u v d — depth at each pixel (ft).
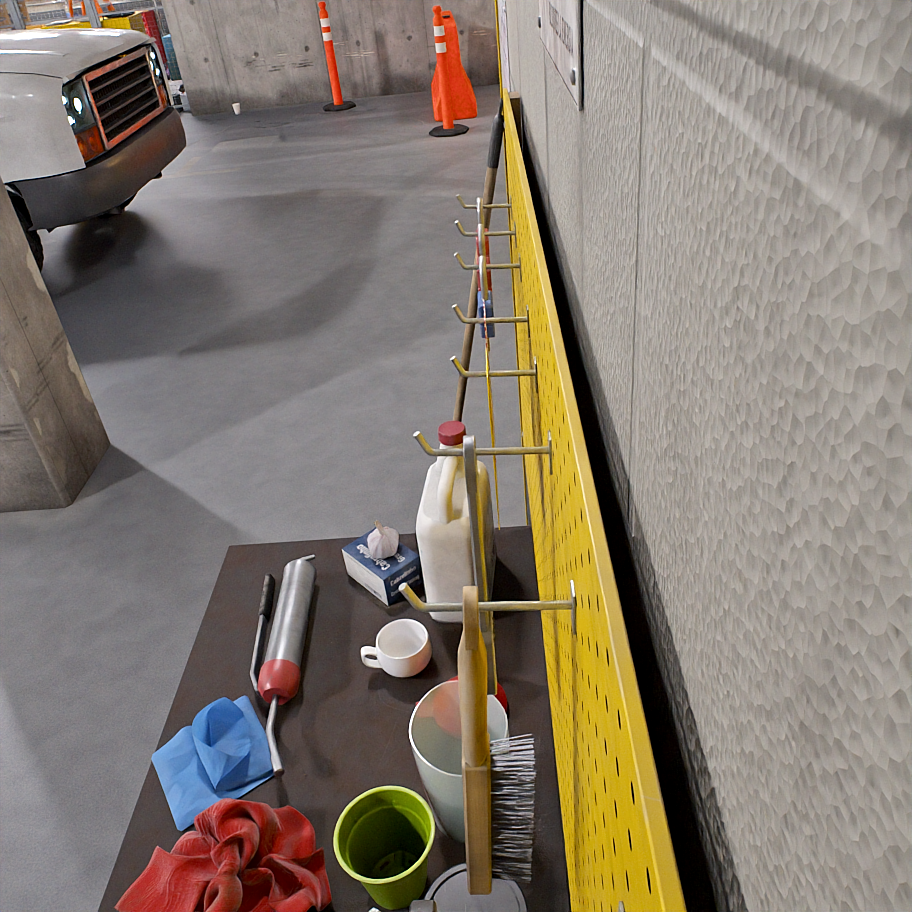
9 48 15.365
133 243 19.410
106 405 12.798
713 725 0.720
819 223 0.407
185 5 29.749
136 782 7.056
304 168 23.586
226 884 3.080
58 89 14.462
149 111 18.365
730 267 0.567
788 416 0.473
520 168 2.336
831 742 0.442
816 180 0.407
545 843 3.299
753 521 0.557
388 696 3.990
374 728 3.843
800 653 0.482
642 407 0.970
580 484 1.086
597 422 1.449
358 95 31.543
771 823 0.564
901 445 0.340
